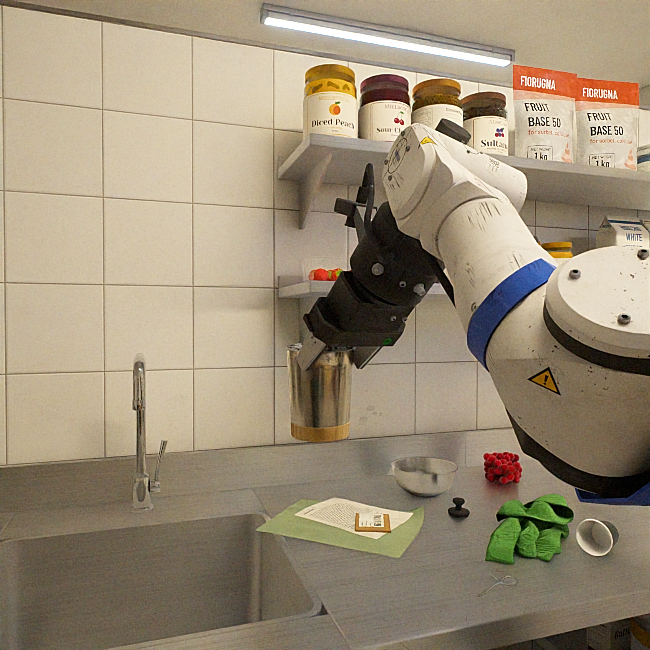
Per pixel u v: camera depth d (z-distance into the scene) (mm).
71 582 1045
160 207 1261
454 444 1501
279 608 989
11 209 1164
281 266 1355
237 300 1321
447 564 913
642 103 3624
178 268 1276
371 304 545
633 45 3065
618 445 281
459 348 1522
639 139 1717
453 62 3268
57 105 1189
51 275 1191
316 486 1341
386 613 760
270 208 1344
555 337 267
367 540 1009
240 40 1310
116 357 1236
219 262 1306
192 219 1284
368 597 804
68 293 1202
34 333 1182
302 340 1343
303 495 1272
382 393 1449
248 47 1319
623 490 307
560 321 258
